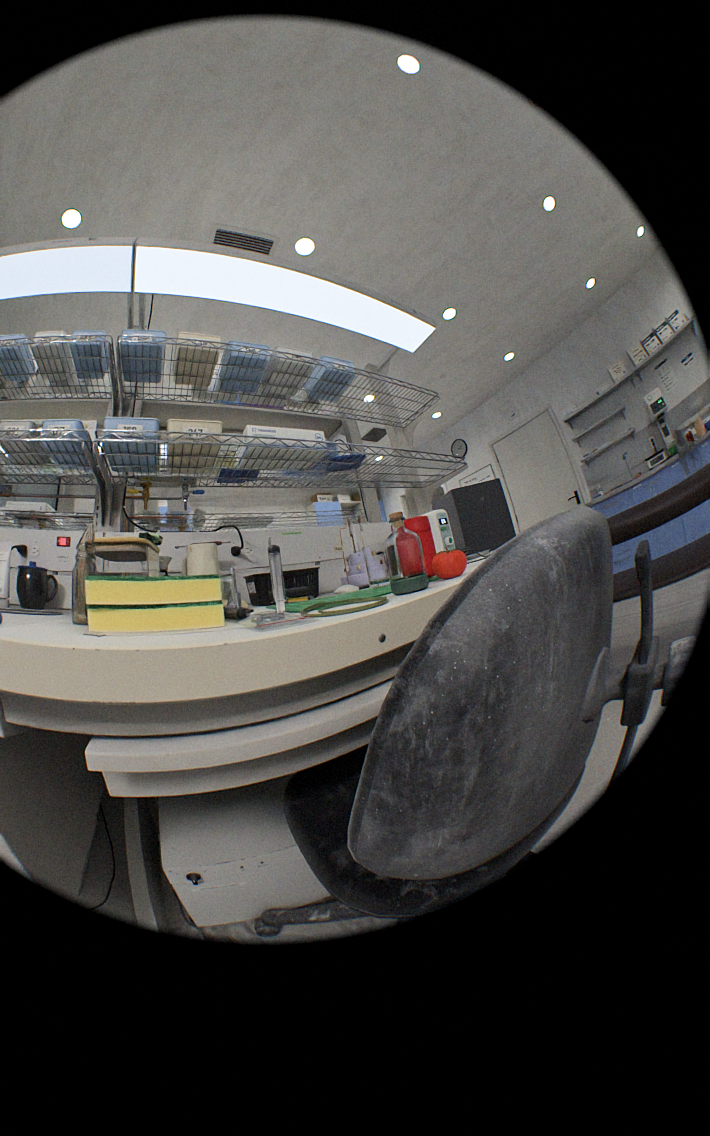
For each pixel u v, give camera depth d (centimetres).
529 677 9.1
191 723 17.7
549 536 12.6
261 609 51.5
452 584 28.1
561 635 9.5
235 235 134.3
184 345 79.6
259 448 76.3
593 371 154.3
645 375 91.2
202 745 16.2
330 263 147.0
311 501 490.2
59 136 42.6
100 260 71.0
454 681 10.5
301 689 21.6
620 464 134.5
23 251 55.4
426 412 127.2
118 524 82.0
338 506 474.0
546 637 9.6
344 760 33.9
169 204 100.5
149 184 86.7
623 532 49.4
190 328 186.5
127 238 69.3
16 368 69.7
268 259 85.7
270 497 476.3
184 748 15.6
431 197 94.8
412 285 159.7
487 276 140.2
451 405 313.0
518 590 11.1
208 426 72.8
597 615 10.1
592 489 168.3
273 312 182.7
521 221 87.9
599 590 10.6
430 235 120.0
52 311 141.3
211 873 17.3
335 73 33.9
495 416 292.9
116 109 41.4
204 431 71.9
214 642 19.1
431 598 25.5
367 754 12.0
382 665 24.6
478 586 12.9
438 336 206.1
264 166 87.1
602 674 8.0
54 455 63.4
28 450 58.6
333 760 34.8
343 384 106.1
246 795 42.8
